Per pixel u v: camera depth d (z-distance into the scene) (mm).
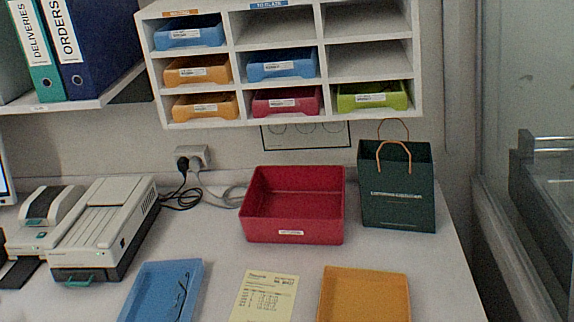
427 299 863
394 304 855
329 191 1202
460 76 1121
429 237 1013
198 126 950
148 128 1285
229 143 1269
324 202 1167
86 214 1095
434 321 818
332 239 1014
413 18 817
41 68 909
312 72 882
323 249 1019
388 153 1082
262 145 1258
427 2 1069
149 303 929
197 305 916
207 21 1075
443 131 1177
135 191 1139
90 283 1009
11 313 957
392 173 997
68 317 928
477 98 1107
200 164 1238
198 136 1273
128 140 1307
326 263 979
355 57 967
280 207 1170
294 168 1208
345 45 1051
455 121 1136
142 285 977
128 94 1106
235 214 1173
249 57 1003
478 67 1079
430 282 899
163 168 1326
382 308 850
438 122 1170
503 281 999
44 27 881
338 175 1187
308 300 895
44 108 931
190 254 1056
